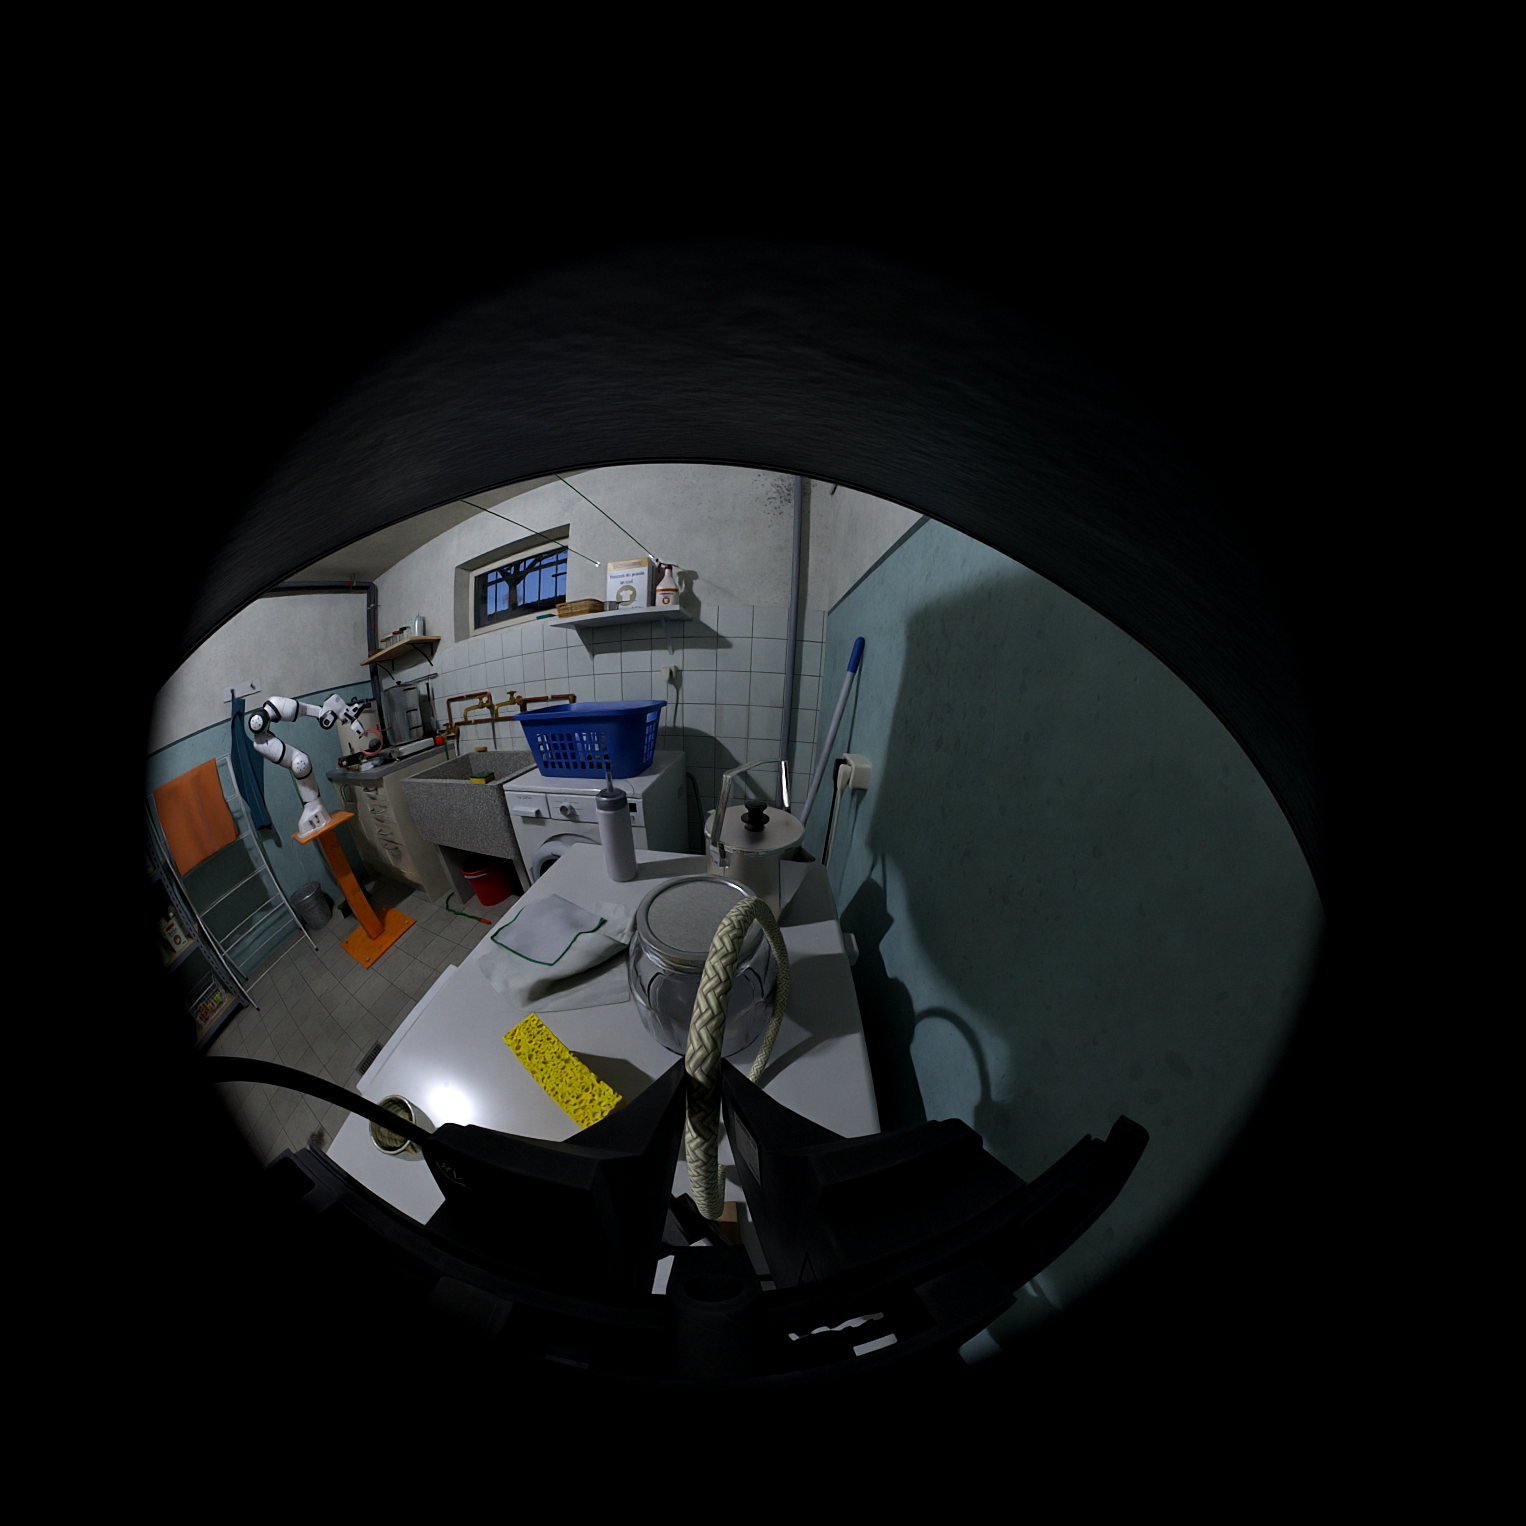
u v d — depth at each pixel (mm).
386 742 1570
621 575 1049
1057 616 152
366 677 1262
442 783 1028
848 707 868
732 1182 151
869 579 622
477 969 313
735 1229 109
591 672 1335
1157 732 85
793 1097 228
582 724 933
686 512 1003
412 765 1227
